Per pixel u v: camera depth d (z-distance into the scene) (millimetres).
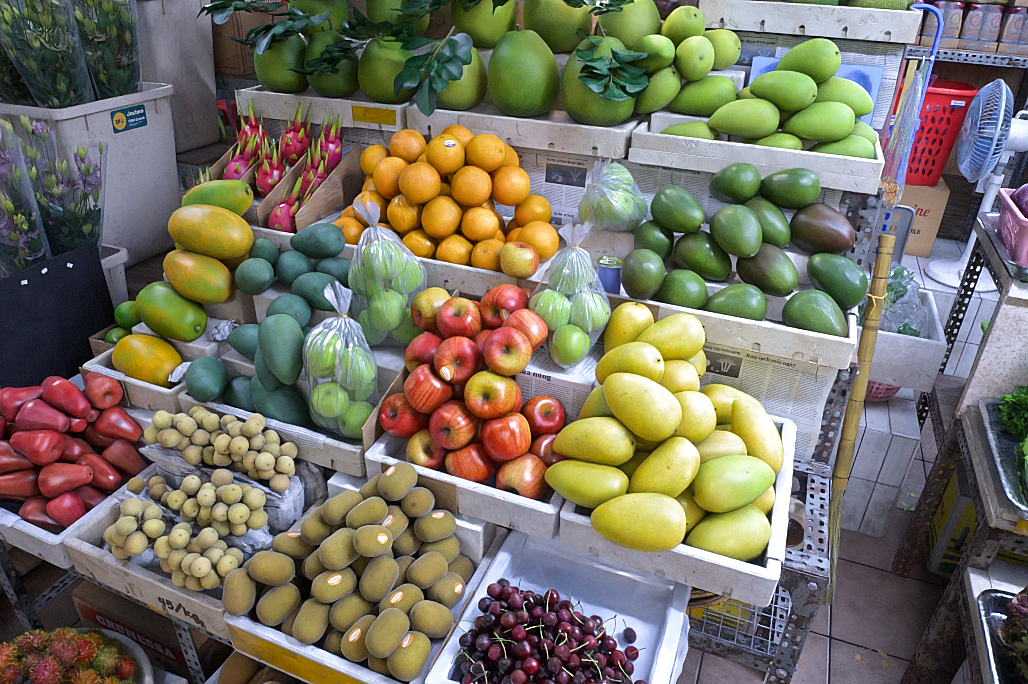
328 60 1672
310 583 1222
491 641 1019
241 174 1803
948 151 2801
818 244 1386
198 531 1245
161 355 1473
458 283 1522
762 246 1383
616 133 1554
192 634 1459
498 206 1793
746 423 1225
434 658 1035
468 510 1220
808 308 1287
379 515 1138
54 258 1638
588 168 1656
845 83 1450
